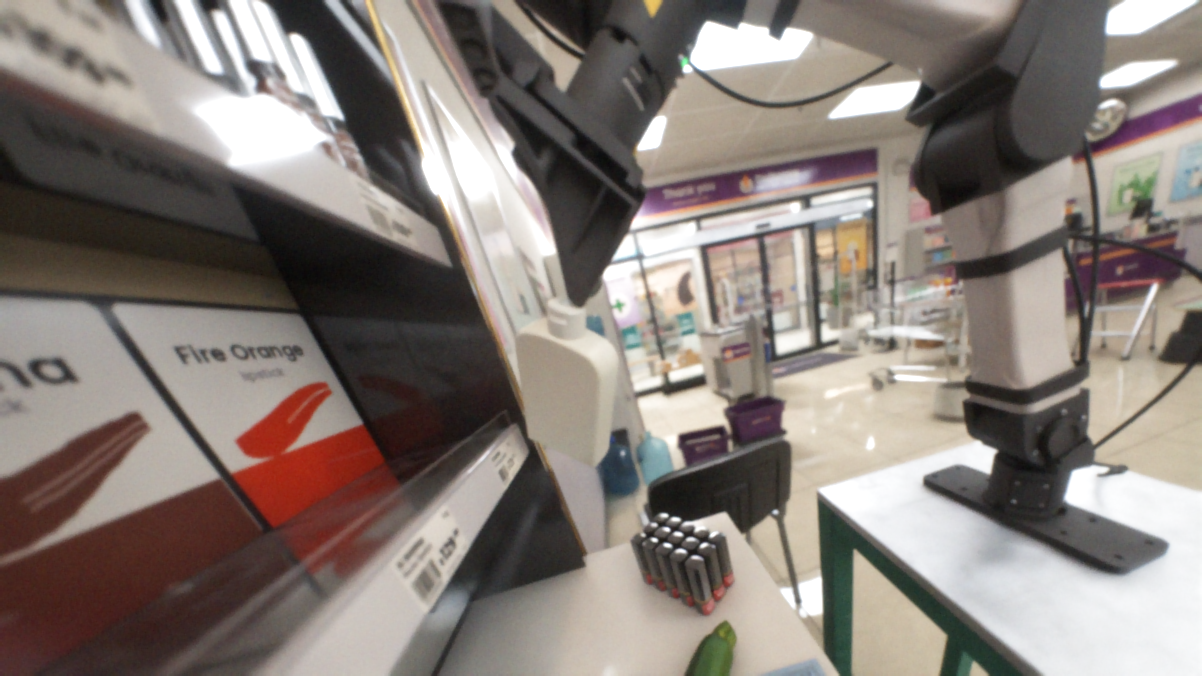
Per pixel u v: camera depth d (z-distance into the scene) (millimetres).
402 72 791
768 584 369
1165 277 4398
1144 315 2462
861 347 5492
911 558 328
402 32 872
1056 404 269
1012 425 287
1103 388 2244
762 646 303
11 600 119
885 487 447
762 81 3092
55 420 144
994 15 179
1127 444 1632
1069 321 4070
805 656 285
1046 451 281
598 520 1871
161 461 181
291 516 249
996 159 204
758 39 2538
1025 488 316
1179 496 307
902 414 2661
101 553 148
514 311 1298
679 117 3385
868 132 4742
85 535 145
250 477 228
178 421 194
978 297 267
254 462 233
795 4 194
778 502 1038
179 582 175
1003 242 231
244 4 159
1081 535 289
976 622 256
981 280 258
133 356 180
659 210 4858
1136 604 231
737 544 444
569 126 202
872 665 1001
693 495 891
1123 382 2251
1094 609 237
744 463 881
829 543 484
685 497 890
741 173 4895
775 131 4145
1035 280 240
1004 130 192
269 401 256
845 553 487
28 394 137
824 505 470
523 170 237
